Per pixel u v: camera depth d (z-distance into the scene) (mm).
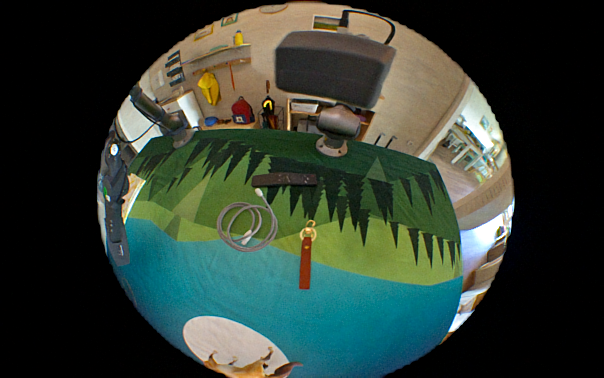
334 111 313
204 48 545
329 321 196
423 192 375
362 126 1369
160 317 116
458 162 2021
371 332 176
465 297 512
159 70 481
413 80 772
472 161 1700
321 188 350
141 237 223
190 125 1388
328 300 220
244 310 195
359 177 379
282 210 313
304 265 242
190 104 1099
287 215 307
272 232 285
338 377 93
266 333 173
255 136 445
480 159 1837
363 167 401
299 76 58
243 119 1300
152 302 135
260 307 203
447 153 2157
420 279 236
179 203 296
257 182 329
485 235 1127
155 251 218
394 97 1028
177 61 535
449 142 2571
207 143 422
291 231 290
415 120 1189
